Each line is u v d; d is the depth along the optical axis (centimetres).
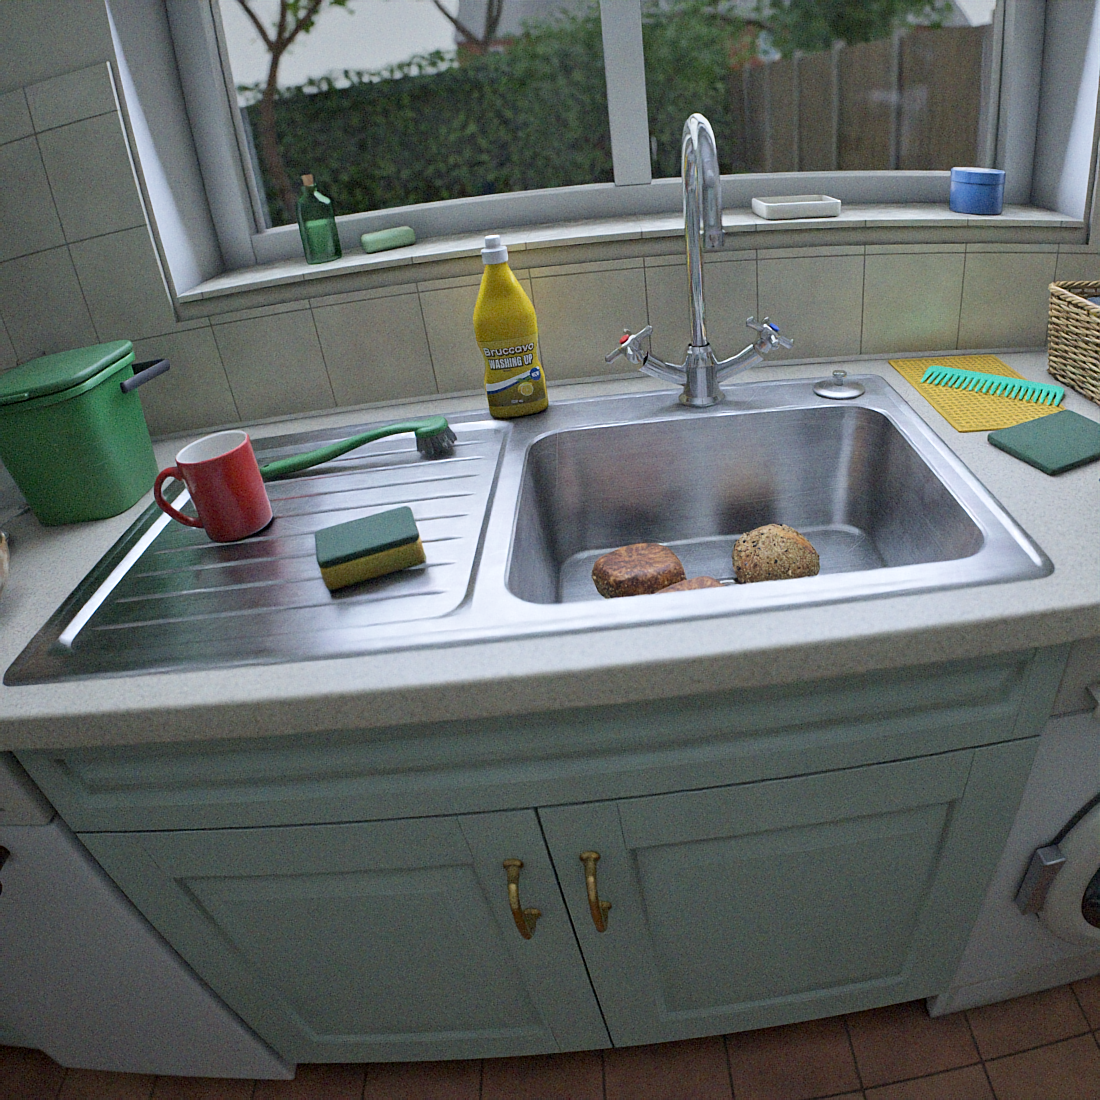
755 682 57.3
